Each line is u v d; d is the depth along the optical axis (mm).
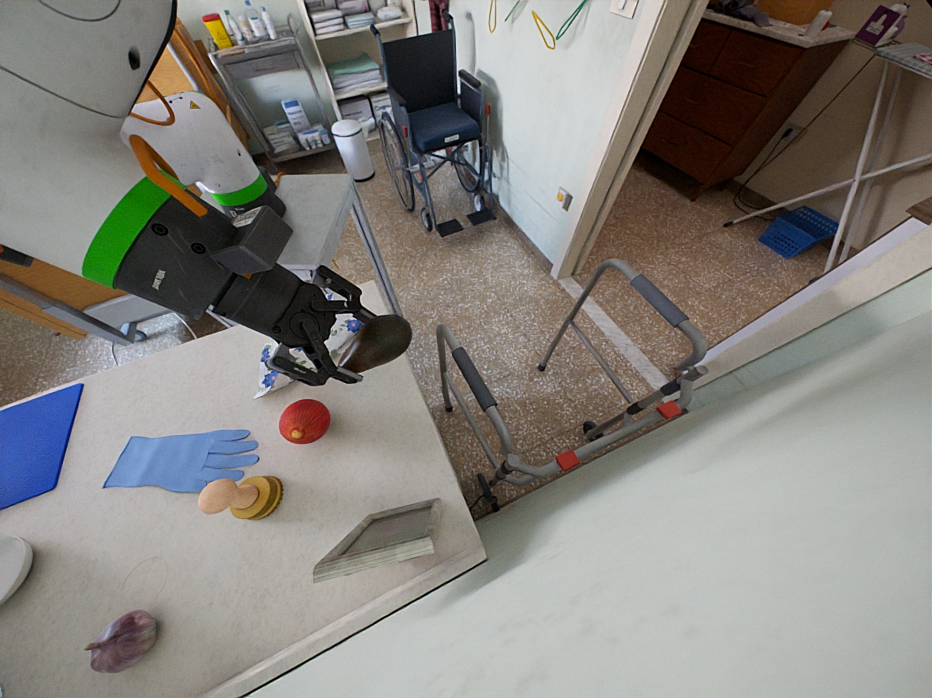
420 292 1797
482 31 1553
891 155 1456
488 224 2097
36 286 1192
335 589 351
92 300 1321
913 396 182
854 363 421
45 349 1727
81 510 413
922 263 580
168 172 224
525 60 1353
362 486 407
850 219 1669
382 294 1805
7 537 380
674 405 623
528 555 258
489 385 1451
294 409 394
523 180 1718
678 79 1864
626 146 1154
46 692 319
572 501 429
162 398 496
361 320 376
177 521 399
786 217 1908
